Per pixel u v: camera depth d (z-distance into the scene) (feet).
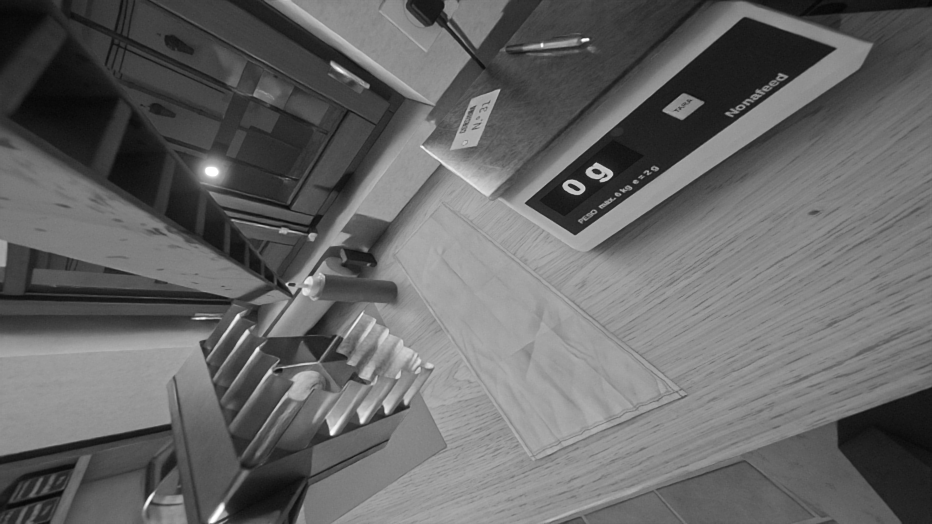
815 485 2.034
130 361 2.080
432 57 1.381
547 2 1.092
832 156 0.687
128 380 2.231
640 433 0.776
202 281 0.227
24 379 1.823
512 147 0.987
